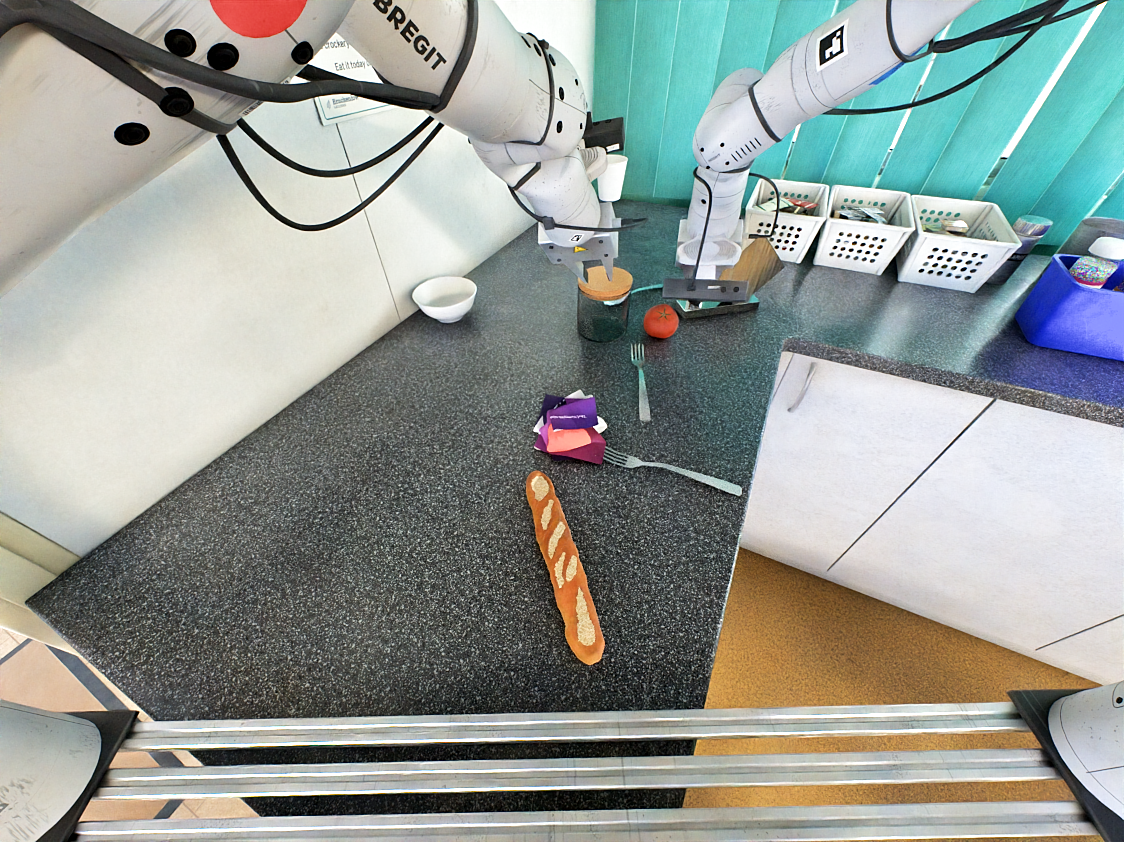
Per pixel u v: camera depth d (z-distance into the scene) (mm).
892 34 341
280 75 130
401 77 226
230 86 113
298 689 418
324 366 759
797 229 1019
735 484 577
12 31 86
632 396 707
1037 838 928
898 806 333
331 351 762
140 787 353
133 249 483
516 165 391
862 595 1304
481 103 252
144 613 475
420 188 829
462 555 514
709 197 543
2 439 438
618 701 405
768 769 354
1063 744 346
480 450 632
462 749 382
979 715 376
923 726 368
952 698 1112
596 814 334
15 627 493
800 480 1059
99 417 502
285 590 489
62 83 96
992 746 1041
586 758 359
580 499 567
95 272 461
